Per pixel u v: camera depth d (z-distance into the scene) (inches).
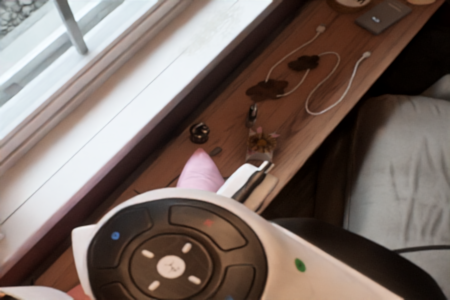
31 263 31.89
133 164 35.02
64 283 33.27
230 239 6.46
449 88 46.99
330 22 41.22
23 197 23.47
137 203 7.27
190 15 27.39
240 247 6.44
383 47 40.36
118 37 24.11
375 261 7.98
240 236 6.48
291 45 40.36
